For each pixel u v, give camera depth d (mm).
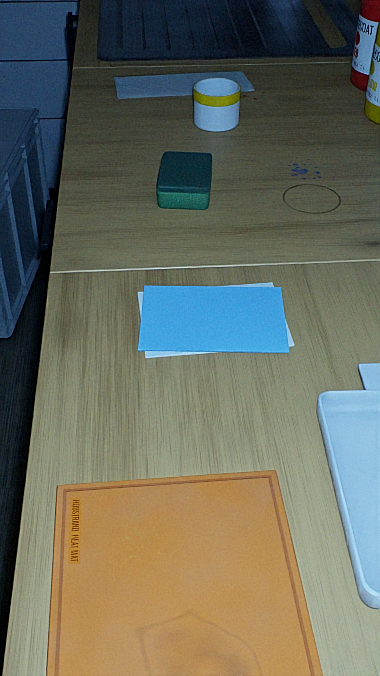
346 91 1223
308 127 1121
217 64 1307
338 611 530
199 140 1086
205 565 552
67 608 526
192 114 1152
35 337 2132
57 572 547
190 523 580
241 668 494
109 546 564
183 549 562
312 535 577
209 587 539
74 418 668
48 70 2324
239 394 693
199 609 526
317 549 568
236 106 1094
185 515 585
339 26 1452
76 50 1351
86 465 627
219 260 856
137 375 711
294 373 715
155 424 663
